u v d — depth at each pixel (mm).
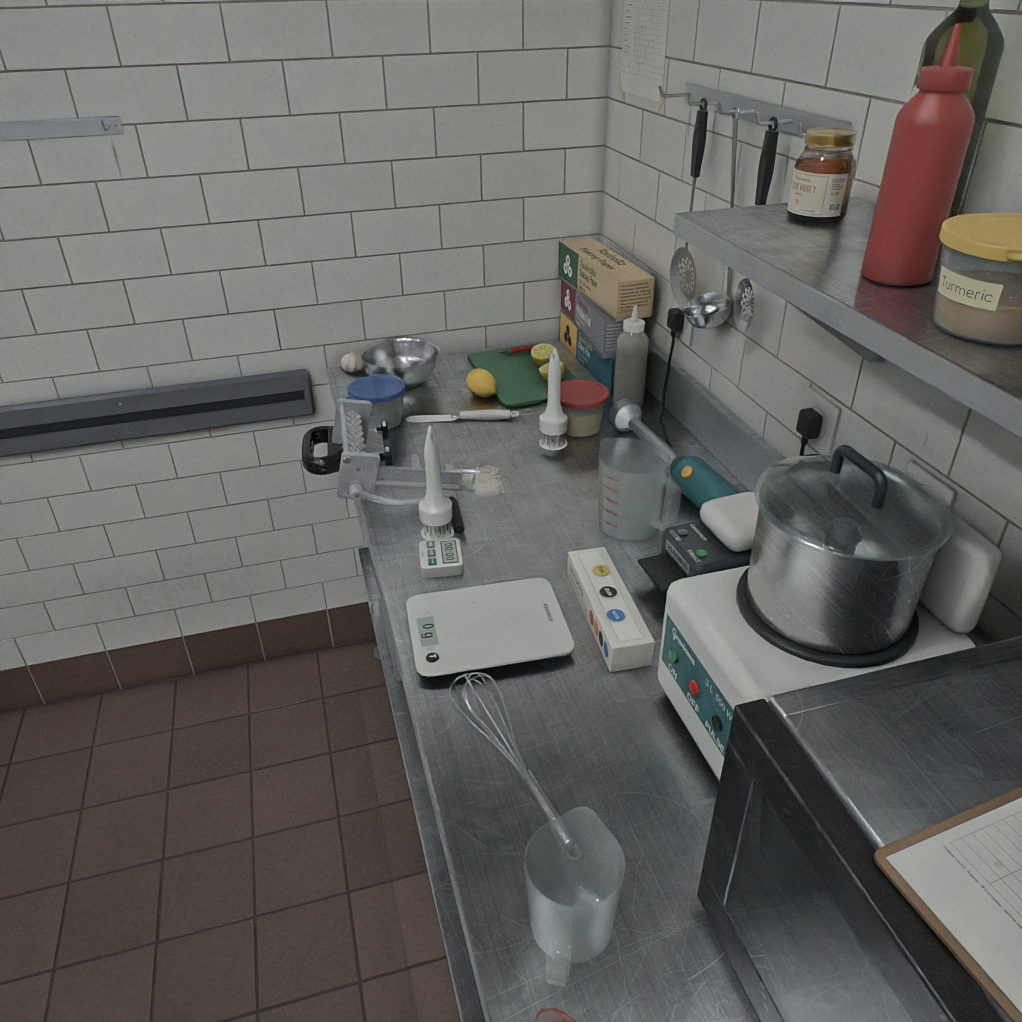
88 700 2295
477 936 807
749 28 1281
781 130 1245
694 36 1439
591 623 1169
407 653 1143
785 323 1317
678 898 837
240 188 1726
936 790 598
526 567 1302
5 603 2086
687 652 950
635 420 1619
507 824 912
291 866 1860
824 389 1247
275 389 1958
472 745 1006
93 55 1538
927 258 785
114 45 1538
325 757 2116
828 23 1108
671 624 982
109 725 2218
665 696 1068
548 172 1884
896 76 1008
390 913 1764
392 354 1928
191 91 1611
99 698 2301
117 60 1552
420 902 1783
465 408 1775
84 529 2038
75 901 1798
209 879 1837
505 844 892
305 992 1630
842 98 1106
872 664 849
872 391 1143
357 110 1709
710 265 1515
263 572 2249
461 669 1091
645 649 1094
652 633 1169
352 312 1932
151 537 2100
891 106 1023
